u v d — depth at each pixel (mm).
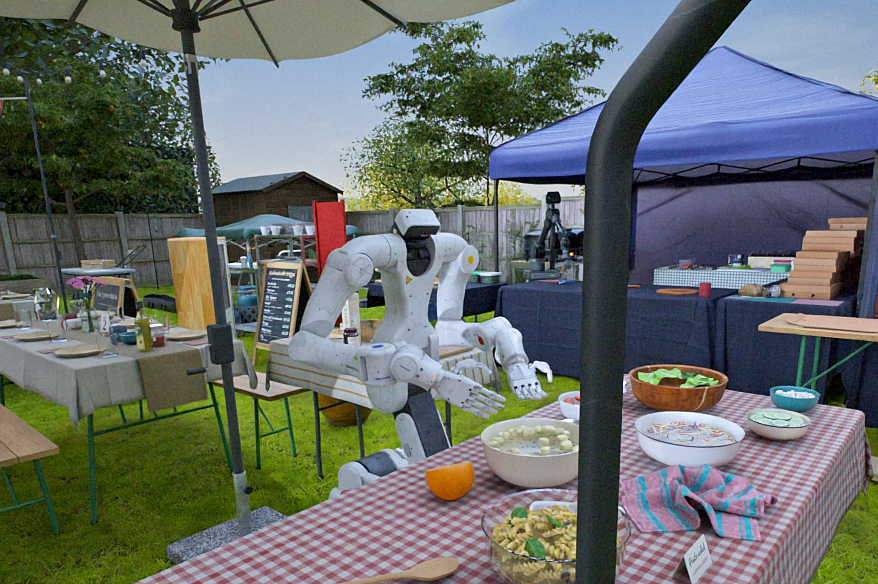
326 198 13078
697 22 97
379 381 1486
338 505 1229
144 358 2553
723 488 1187
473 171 13246
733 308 4141
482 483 1320
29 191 11356
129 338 2792
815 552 1290
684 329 4272
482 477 1351
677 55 100
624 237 115
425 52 11439
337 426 3896
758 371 4093
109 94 11083
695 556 960
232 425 2309
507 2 2299
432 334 1986
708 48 100
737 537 1070
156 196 13509
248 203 12372
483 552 1045
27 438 2486
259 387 3206
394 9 2556
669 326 4352
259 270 6404
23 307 4612
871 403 3291
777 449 1480
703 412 1771
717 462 1305
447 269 2035
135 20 2609
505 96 10828
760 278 6127
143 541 2542
